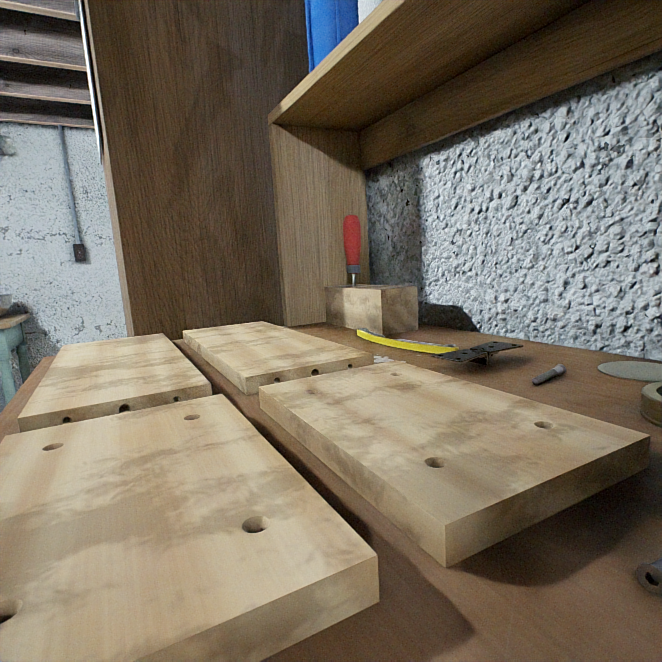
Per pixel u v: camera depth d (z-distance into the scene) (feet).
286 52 2.695
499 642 0.418
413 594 0.484
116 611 0.410
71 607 0.418
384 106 2.261
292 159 2.500
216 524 0.539
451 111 1.982
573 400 1.067
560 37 1.495
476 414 0.856
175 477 0.669
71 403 1.093
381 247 2.767
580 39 1.437
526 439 0.729
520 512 0.577
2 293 7.991
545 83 1.565
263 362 1.429
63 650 0.370
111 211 3.289
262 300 2.825
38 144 7.988
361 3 1.900
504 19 1.483
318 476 0.764
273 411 1.053
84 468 0.719
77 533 0.538
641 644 0.407
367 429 0.813
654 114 1.351
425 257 2.396
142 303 2.486
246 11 2.553
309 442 0.867
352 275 2.532
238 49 2.559
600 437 0.720
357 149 2.690
